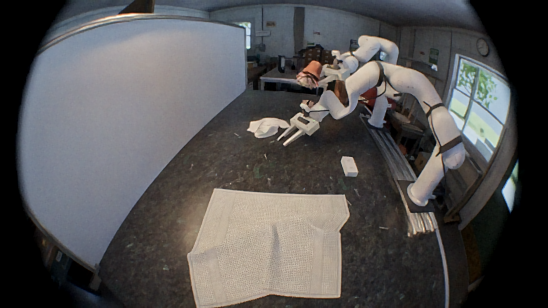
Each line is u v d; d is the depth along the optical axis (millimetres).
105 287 491
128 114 416
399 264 295
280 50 3861
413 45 2005
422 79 293
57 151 144
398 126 1471
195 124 871
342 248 385
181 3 2117
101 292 415
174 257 348
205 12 3207
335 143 827
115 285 198
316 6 2852
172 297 246
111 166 364
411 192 469
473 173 777
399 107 2645
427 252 284
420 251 300
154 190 543
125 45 306
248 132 904
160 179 594
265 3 3043
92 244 229
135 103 438
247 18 3425
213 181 605
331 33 3240
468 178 872
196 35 666
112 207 357
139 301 196
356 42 3177
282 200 537
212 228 441
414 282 220
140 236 374
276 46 3812
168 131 656
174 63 587
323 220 457
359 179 611
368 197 531
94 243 239
